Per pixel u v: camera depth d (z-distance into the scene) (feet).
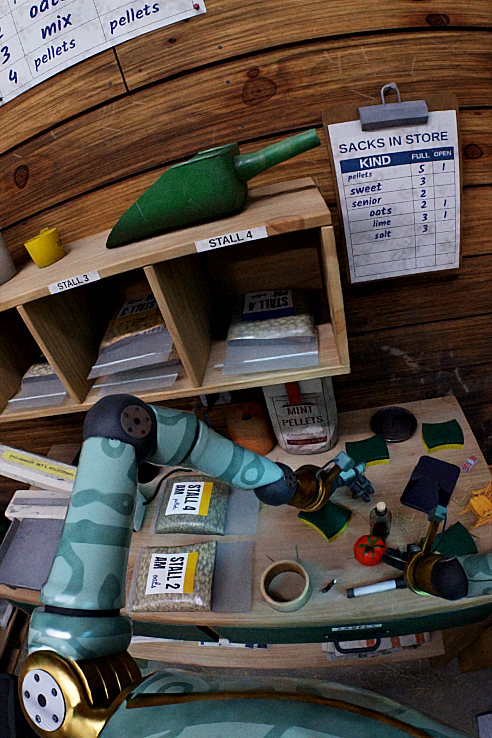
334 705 0.486
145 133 1.826
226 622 1.916
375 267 2.134
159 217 1.488
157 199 1.428
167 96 1.694
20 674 0.658
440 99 1.496
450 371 2.679
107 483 0.934
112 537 0.874
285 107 1.701
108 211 2.126
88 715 0.559
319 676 3.587
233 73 1.604
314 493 1.535
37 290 1.546
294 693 0.530
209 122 1.778
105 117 1.767
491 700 2.725
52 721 0.568
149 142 1.858
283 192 1.709
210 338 2.111
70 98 1.691
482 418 2.959
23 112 1.726
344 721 0.447
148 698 0.561
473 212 1.926
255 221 1.378
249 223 1.375
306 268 2.242
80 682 0.629
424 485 2.092
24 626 4.719
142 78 1.631
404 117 1.556
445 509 1.454
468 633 2.191
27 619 4.818
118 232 1.550
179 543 2.413
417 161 1.718
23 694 0.619
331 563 2.047
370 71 1.529
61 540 0.854
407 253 2.054
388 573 1.893
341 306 1.496
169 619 1.995
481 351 2.534
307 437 2.595
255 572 2.124
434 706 2.922
